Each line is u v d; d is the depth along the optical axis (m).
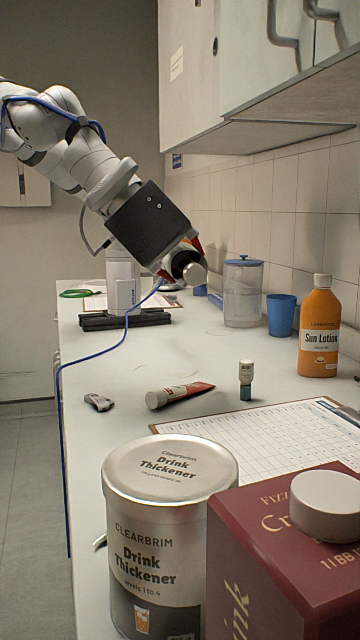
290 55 0.634
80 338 1.185
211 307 1.543
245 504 0.192
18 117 0.700
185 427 0.695
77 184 1.126
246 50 0.769
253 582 0.169
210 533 0.199
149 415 0.746
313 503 0.172
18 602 1.515
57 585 1.582
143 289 1.884
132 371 0.946
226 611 0.192
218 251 1.912
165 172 2.729
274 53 0.677
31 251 2.658
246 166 1.588
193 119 1.143
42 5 2.409
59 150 1.049
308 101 0.769
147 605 0.339
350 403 0.789
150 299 1.657
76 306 1.566
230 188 1.742
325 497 0.176
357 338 0.996
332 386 0.863
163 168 2.739
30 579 1.608
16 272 2.663
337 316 0.880
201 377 0.911
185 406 0.779
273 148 1.391
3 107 0.742
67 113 0.697
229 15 0.829
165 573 0.330
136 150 2.679
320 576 0.154
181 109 1.239
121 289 1.250
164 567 0.329
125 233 0.700
